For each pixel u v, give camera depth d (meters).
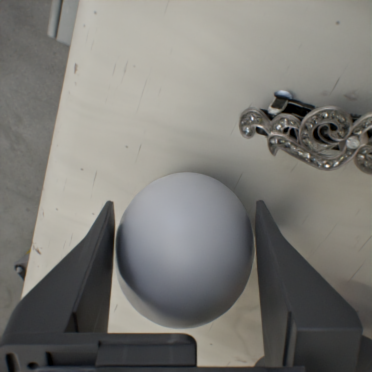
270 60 0.220
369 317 0.293
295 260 0.199
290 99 0.223
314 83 0.221
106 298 0.225
